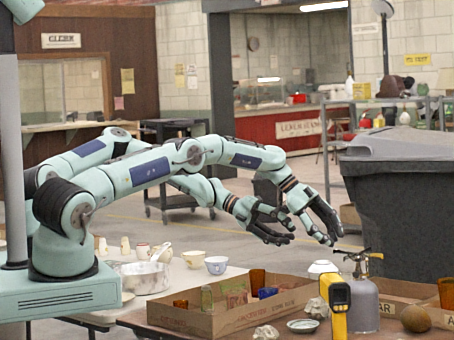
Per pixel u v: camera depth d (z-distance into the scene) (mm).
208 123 9354
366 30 10780
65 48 12489
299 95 15931
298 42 19485
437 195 4247
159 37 13571
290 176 2665
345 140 8167
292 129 15561
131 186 2254
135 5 13351
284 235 2743
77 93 15184
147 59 13496
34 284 2122
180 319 2686
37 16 12175
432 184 4254
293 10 18377
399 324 2656
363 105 10865
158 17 13569
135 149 2886
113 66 13053
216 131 12790
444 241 4249
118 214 10049
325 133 8167
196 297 2944
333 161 14611
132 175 2257
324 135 8165
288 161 14983
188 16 13079
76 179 2182
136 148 2887
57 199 2100
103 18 12955
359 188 4412
